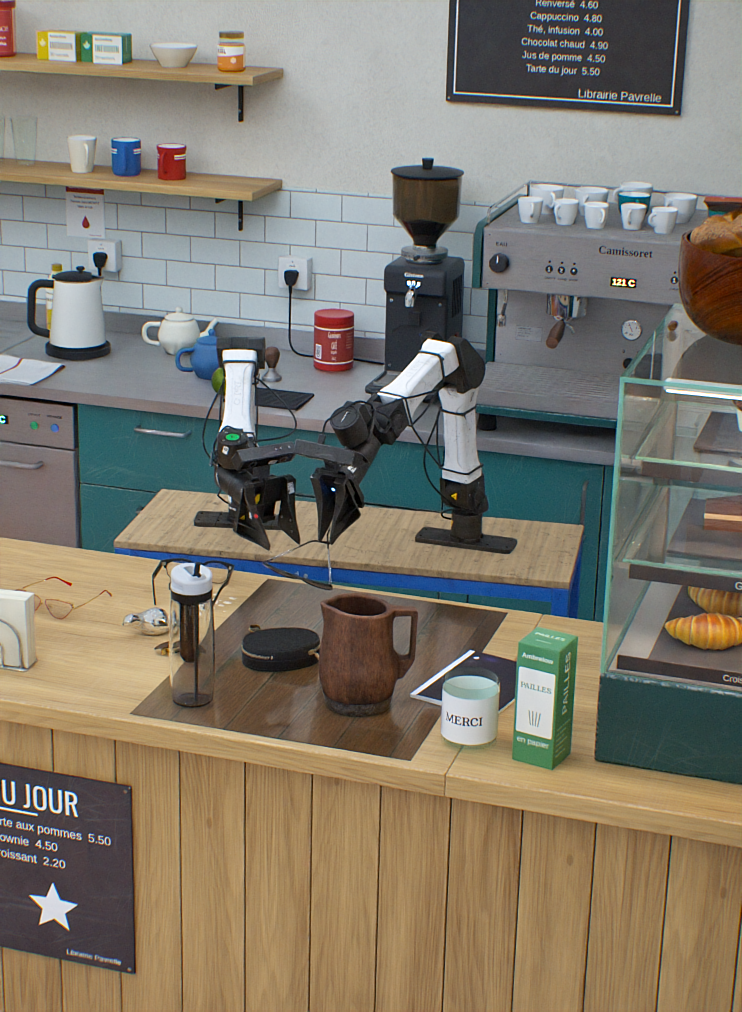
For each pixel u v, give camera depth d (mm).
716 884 2840
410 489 4701
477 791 2870
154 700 3098
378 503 4741
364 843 3012
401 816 2974
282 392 4892
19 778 3176
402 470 4692
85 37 5072
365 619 2998
